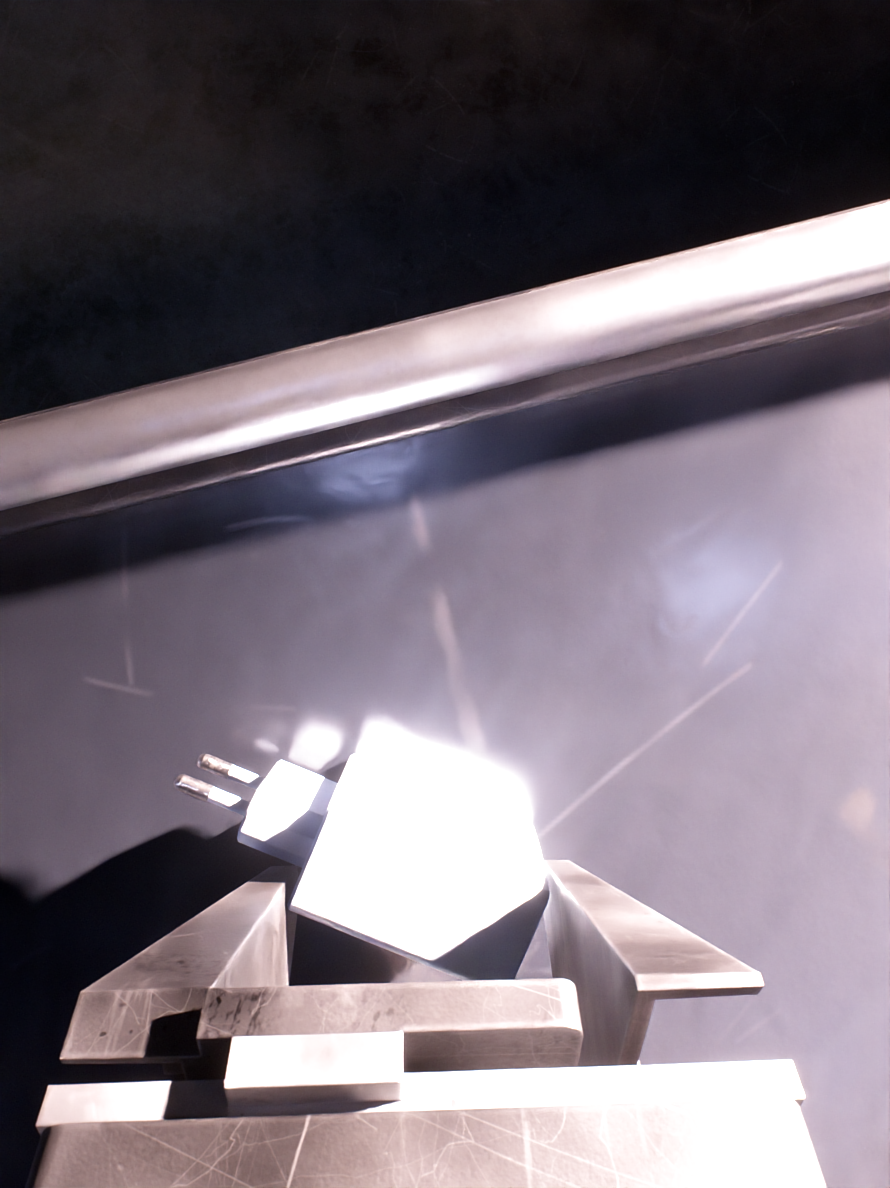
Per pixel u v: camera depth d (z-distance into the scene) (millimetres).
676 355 237
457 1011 124
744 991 134
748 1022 254
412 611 245
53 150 1029
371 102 1026
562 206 1036
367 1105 118
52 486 224
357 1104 118
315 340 1046
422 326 219
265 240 1037
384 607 245
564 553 244
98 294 1041
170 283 1040
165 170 1031
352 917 203
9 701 247
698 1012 254
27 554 244
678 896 252
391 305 1043
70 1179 110
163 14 1019
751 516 244
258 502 243
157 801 249
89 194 1033
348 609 245
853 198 1036
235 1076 116
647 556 245
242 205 1034
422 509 243
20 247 1037
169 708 247
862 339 241
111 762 248
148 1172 110
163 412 218
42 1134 115
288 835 208
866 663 247
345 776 223
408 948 204
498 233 1038
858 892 252
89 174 1031
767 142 1031
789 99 1028
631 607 246
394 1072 117
